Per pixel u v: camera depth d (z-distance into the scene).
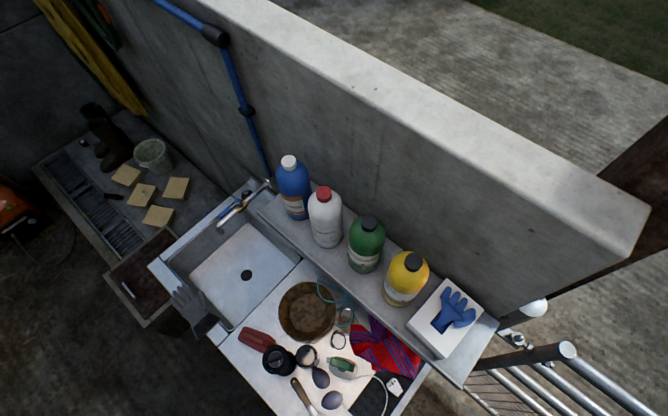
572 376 1.961
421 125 0.579
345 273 0.918
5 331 2.152
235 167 1.702
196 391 1.963
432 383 1.958
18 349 2.097
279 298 1.388
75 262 2.374
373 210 0.912
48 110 2.485
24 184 2.472
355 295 0.868
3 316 2.199
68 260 2.382
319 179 1.026
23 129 2.434
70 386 1.990
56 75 2.397
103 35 1.428
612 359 2.000
